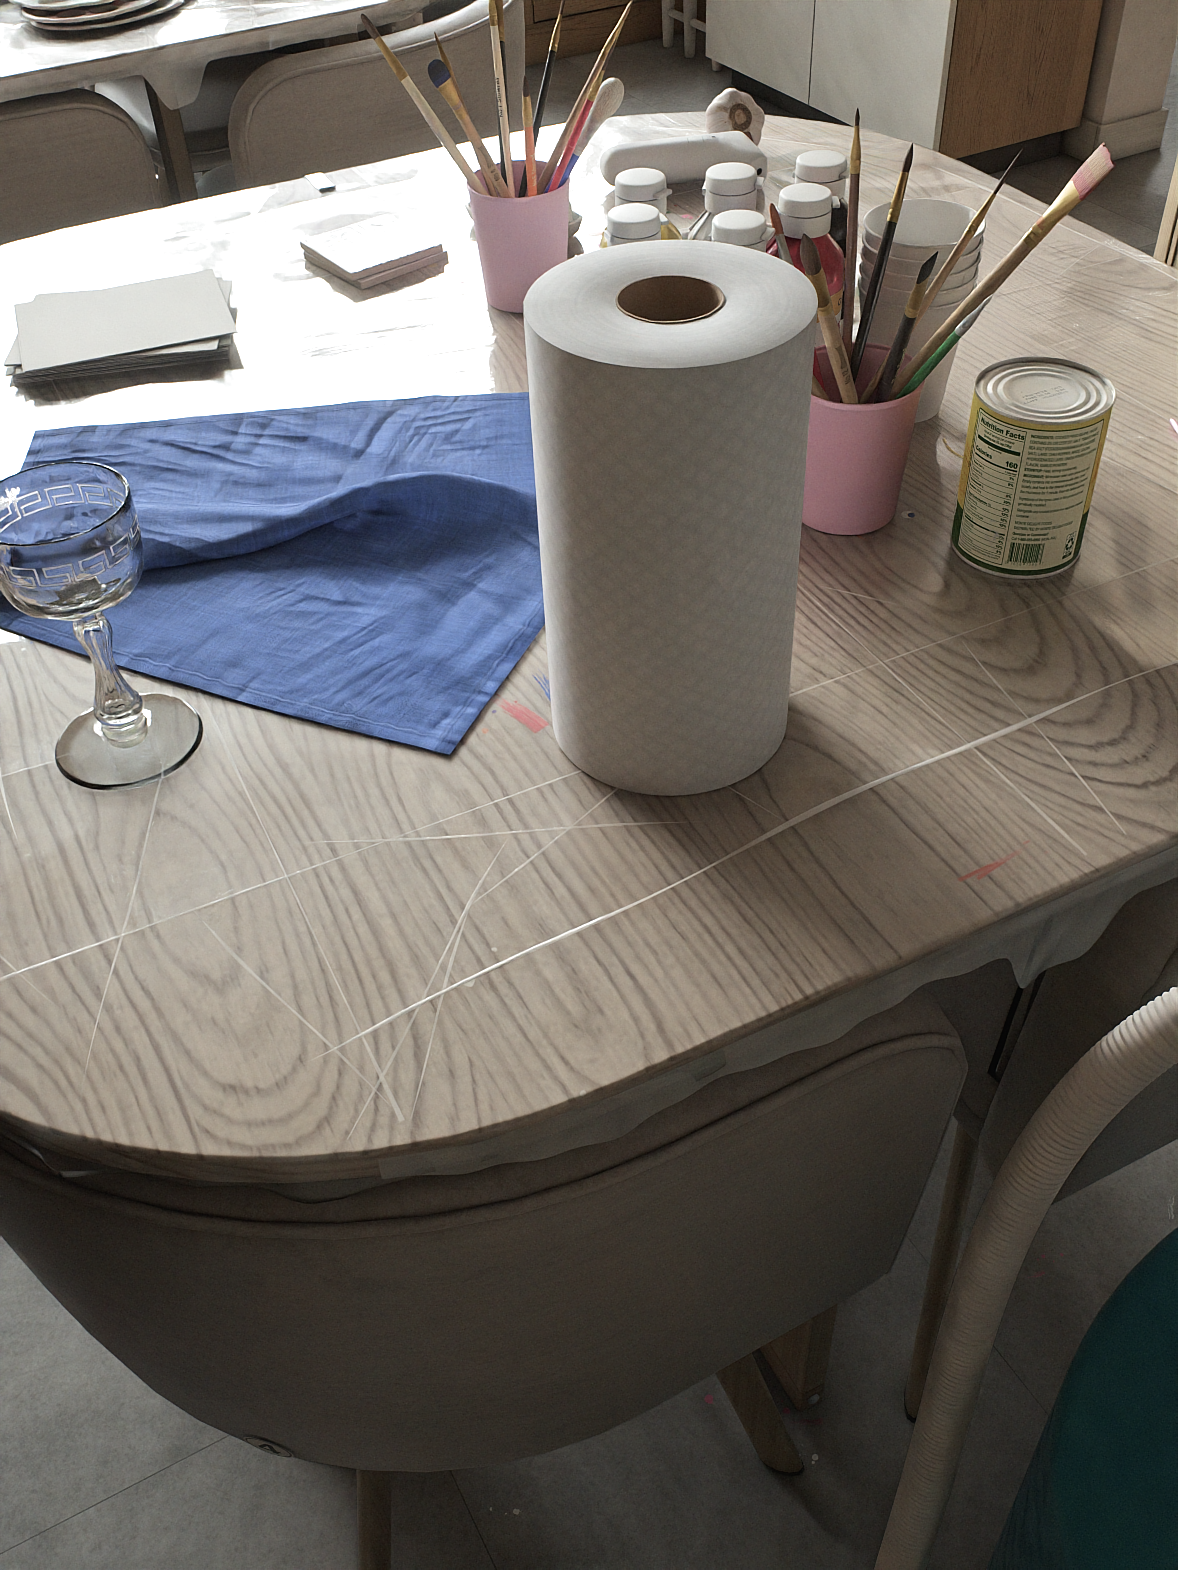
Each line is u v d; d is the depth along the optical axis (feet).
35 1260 2.342
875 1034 2.171
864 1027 2.171
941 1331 2.462
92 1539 3.908
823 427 2.746
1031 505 2.667
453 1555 3.842
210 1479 4.012
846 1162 2.330
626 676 2.219
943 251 2.929
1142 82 10.545
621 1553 3.829
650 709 2.250
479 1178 1.990
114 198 5.778
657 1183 2.055
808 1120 2.162
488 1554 3.841
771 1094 2.092
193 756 2.493
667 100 12.181
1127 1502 2.149
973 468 2.707
